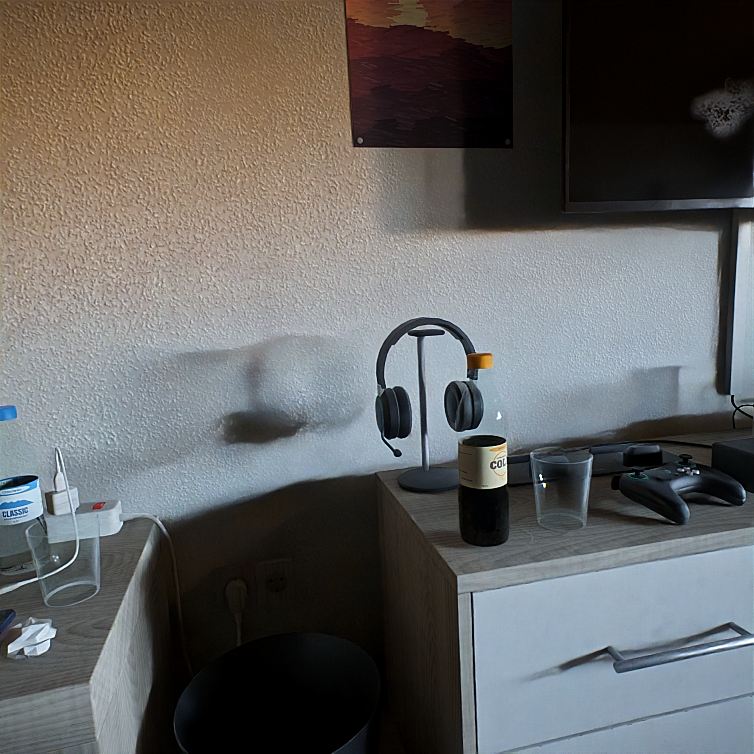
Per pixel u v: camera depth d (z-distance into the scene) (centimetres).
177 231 93.6
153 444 97.2
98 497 96.3
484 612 64.2
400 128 99.7
